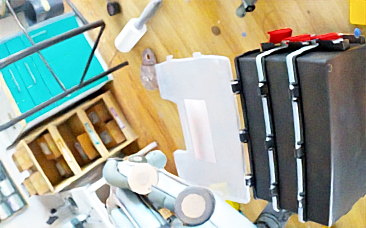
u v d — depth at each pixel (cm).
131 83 250.9
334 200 41.0
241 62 50.3
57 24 239.4
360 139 42.7
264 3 61.5
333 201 40.9
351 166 42.2
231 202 93.5
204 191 17.5
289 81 42.4
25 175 253.9
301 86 40.5
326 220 41.9
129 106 266.8
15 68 210.9
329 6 52.0
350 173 42.4
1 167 239.5
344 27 51.7
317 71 37.3
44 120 251.1
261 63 45.7
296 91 40.4
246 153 84.0
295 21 58.6
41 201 255.6
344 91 38.7
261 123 50.4
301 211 45.9
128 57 99.2
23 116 137.4
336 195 41.1
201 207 17.2
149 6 78.6
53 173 266.7
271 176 51.7
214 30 73.4
